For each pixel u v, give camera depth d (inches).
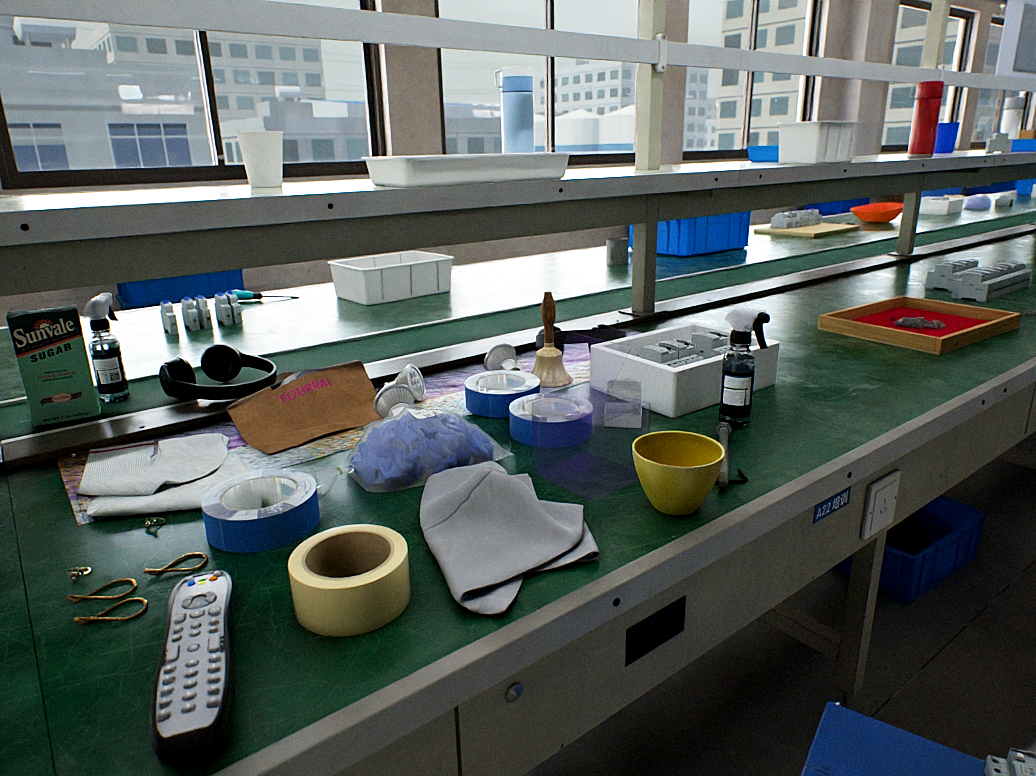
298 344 59.78
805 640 58.41
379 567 24.05
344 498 32.96
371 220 46.90
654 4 57.58
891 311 65.41
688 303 69.64
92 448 39.12
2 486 34.97
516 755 25.69
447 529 29.09
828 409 42.53
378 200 38.89
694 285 80.95
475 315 67.96
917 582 71.54
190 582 24.67
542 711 26.01
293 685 21.43
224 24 38.51
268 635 23.69
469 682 22.30
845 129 68.68
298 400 41.40
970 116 390.13
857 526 39.47
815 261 95.31
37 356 41.63
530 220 54.97
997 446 51.16
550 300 46.73
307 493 30.23
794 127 68.18
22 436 40.20
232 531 28.35
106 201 35.14
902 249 95.67
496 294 78.49
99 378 45.90
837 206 290.41
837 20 294.58
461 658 22.32
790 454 36.52
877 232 123.88
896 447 38.29
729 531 29.75
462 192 42.04
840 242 112.68
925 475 43.92
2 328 67.67
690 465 32.43
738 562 32.21
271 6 39.73
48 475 36.07
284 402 41.09
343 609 23.24
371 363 52.55
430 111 191.54
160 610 25.13
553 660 25.72
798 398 44.48
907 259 93.85
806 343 56.59
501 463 36.25
